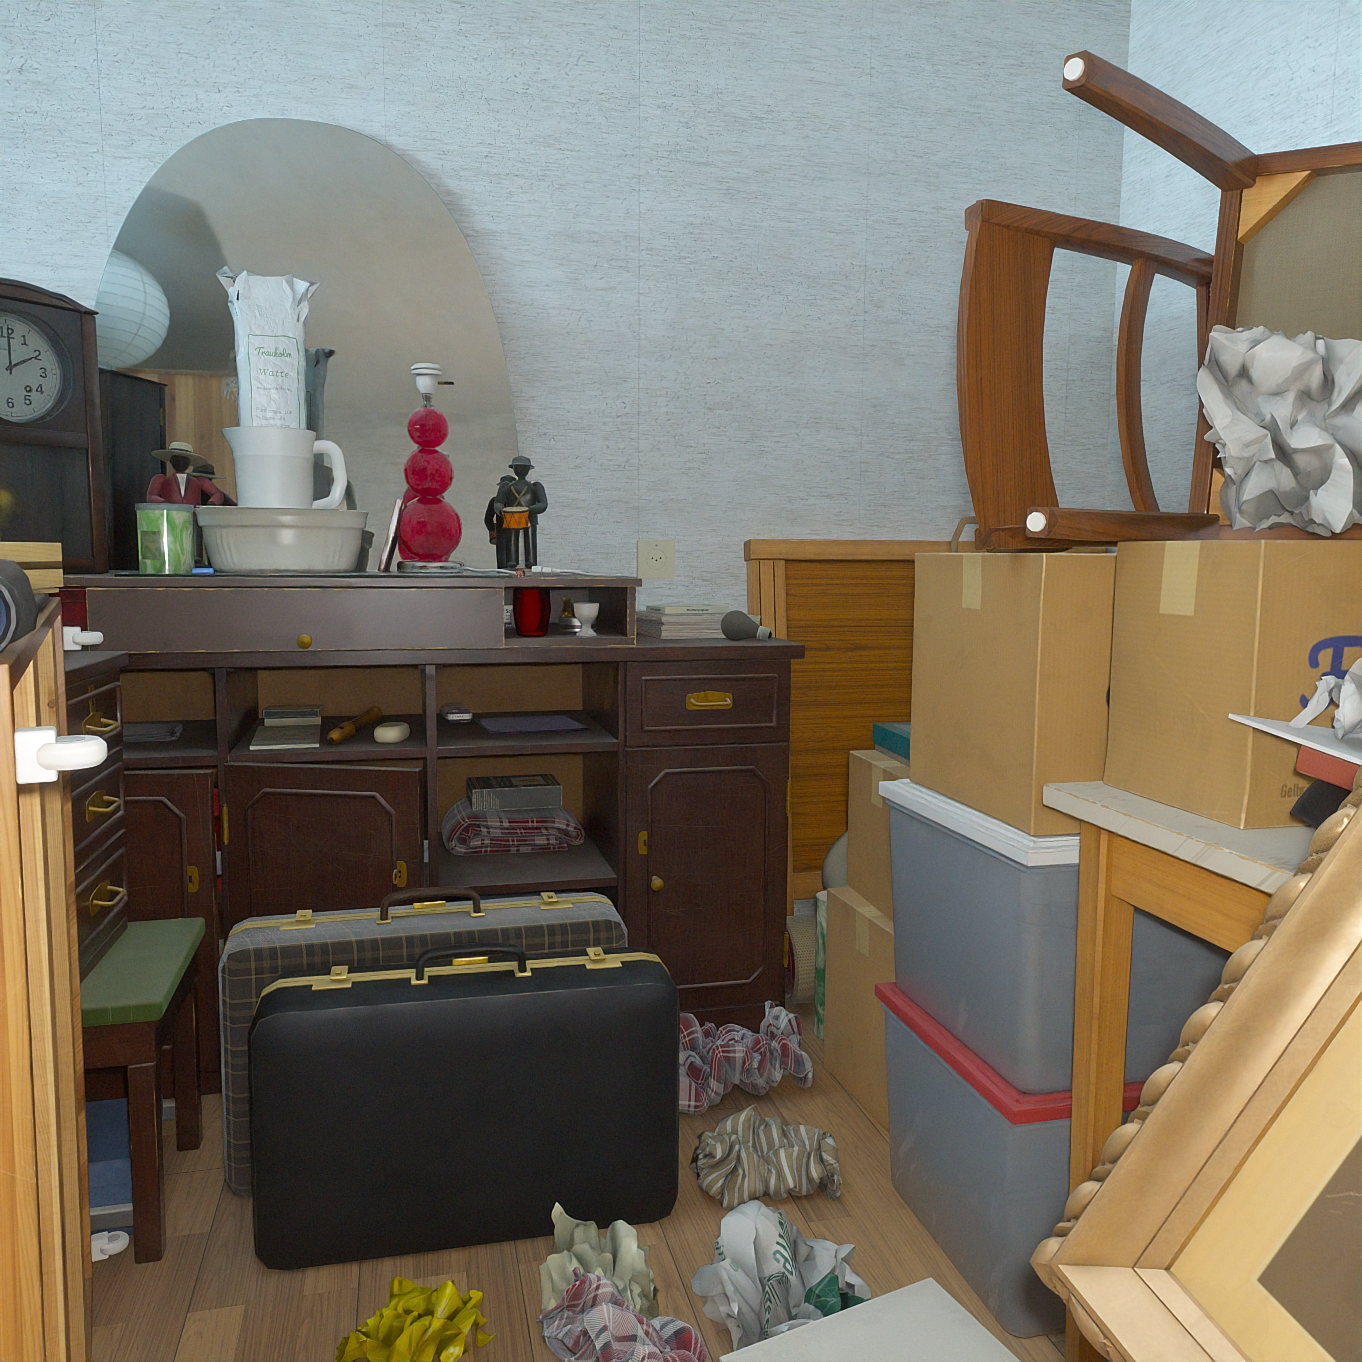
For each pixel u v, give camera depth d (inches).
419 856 75.01
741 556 103.12
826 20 99.78
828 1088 79.79
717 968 86.32
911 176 103.12
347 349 91.44
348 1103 58.64
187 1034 70.27
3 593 22.74
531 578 79.24
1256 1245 23.12
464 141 93.71
